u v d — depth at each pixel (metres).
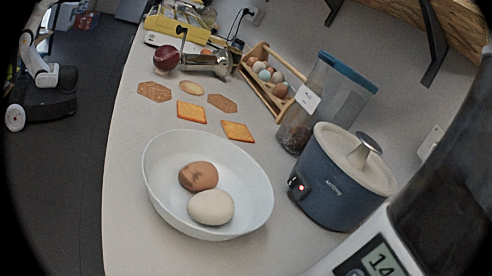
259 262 0.265
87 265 0.694
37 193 0.761
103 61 2.211
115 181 0.257
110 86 1.916
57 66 1.163
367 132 0.607
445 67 0.414
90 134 1.343
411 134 0.491
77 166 1.087
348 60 0.694
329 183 0.346
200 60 0.649
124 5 3.537
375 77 0.604
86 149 1.227
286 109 0.634
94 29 2.844
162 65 0.539
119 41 2.892
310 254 0.312
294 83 0.898
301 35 0.903
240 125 0.536
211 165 0.307
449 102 0.404
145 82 0.491
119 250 0.188
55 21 1.512
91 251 0.767
